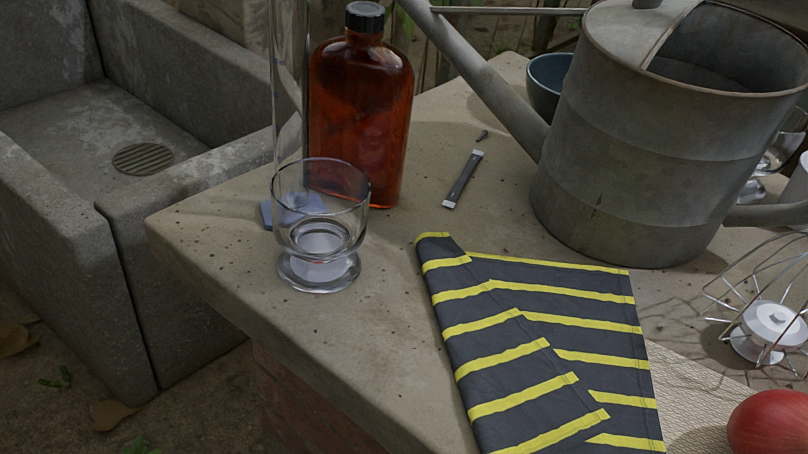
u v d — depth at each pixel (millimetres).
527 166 762
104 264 925
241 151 1024
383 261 628
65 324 1154
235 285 590
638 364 559
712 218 615
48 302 1158
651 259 640
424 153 763
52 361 1239
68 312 1084
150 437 1144
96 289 941
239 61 1225
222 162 1000
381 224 667
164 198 939
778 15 1642
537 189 686
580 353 562
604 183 598
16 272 1219
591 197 615
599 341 573
